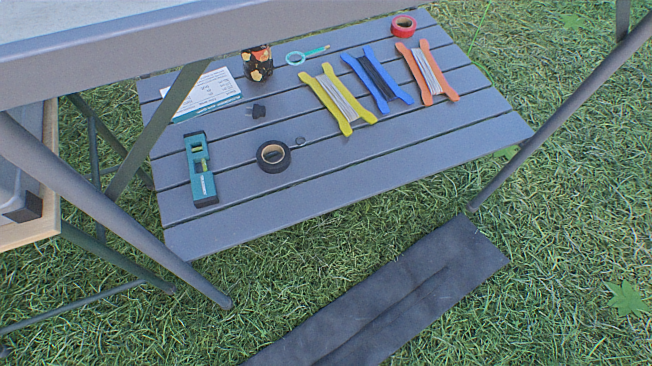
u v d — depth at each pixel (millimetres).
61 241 851
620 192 928
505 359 728
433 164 617
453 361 726
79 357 728
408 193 925
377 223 882
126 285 679
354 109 668
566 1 1340
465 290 778
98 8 163
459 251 822
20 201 377
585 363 699
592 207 906
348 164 620
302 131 653
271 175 604
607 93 1097
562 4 1342
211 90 704
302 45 774
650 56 1189
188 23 162
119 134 1002
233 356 730
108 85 1120
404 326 739
